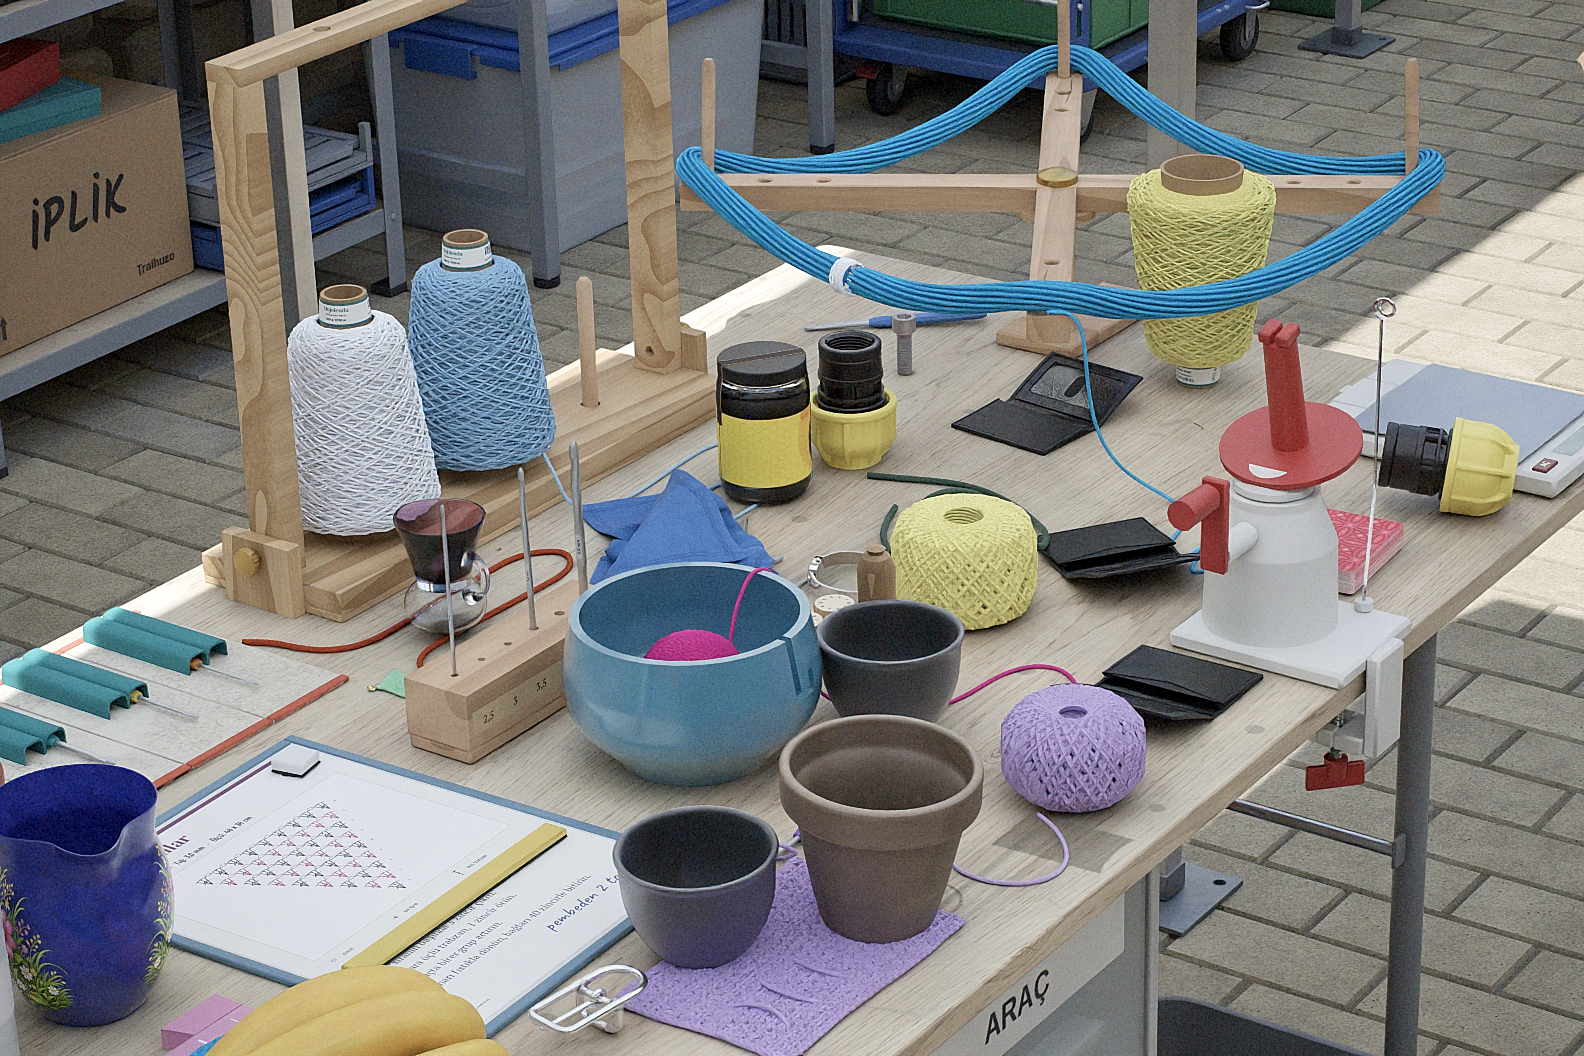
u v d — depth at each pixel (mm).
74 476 4616
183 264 4880
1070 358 2795
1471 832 3698
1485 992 3432
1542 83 5923
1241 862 3656
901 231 5362
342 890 2127
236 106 2343
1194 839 3700
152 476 4610
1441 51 6097
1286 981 3449
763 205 2855
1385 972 3468
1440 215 5365
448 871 2144
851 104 5917
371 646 2426
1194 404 2768
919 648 2316
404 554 2505
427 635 2439
